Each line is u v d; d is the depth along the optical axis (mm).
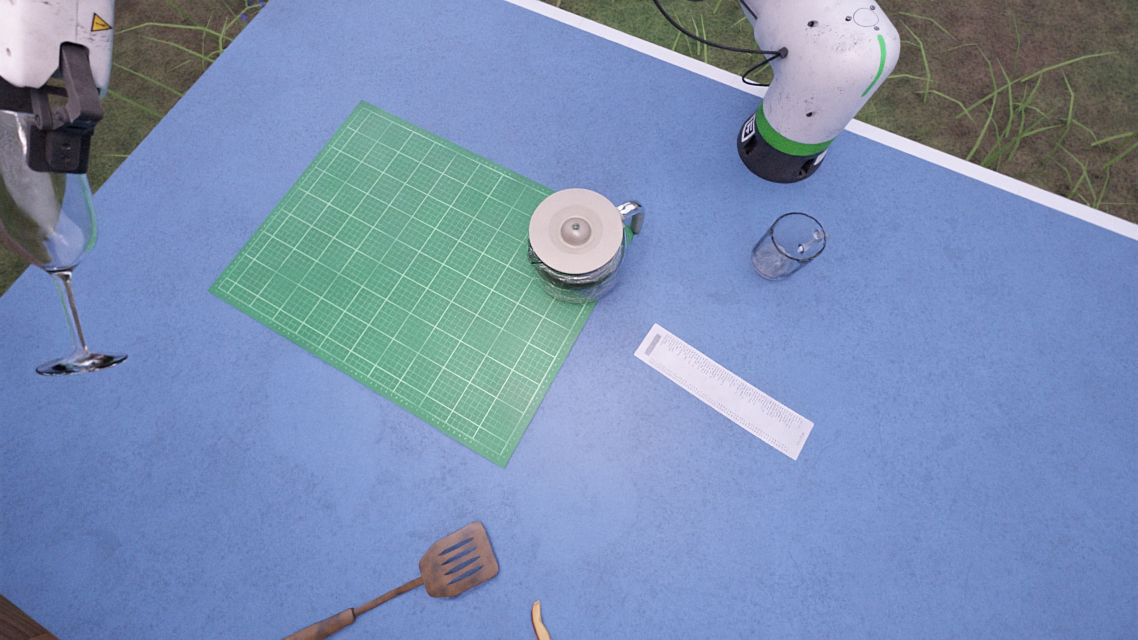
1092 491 622
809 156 716
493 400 677
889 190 762
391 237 760
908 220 746
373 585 613
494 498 641
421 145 811
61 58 299
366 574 617
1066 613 582
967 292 708
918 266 722
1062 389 662
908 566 602
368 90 853
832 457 644
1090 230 732
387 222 768
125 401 695
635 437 659
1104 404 654
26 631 889
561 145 806
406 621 600
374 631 598
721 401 670
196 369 707
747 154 776
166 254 766
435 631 596
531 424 669
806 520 621
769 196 765
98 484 661
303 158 813
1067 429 646
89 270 761
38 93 308
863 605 591
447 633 595
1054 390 662
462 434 664
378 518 637
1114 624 577
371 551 626
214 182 804
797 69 600
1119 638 573
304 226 770
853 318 701
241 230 775
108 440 679
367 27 898
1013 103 1815
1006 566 599
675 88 835
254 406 688
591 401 676
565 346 698
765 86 797
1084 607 583
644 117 818
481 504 639
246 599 613
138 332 727
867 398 666
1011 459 636
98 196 803
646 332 704
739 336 698
